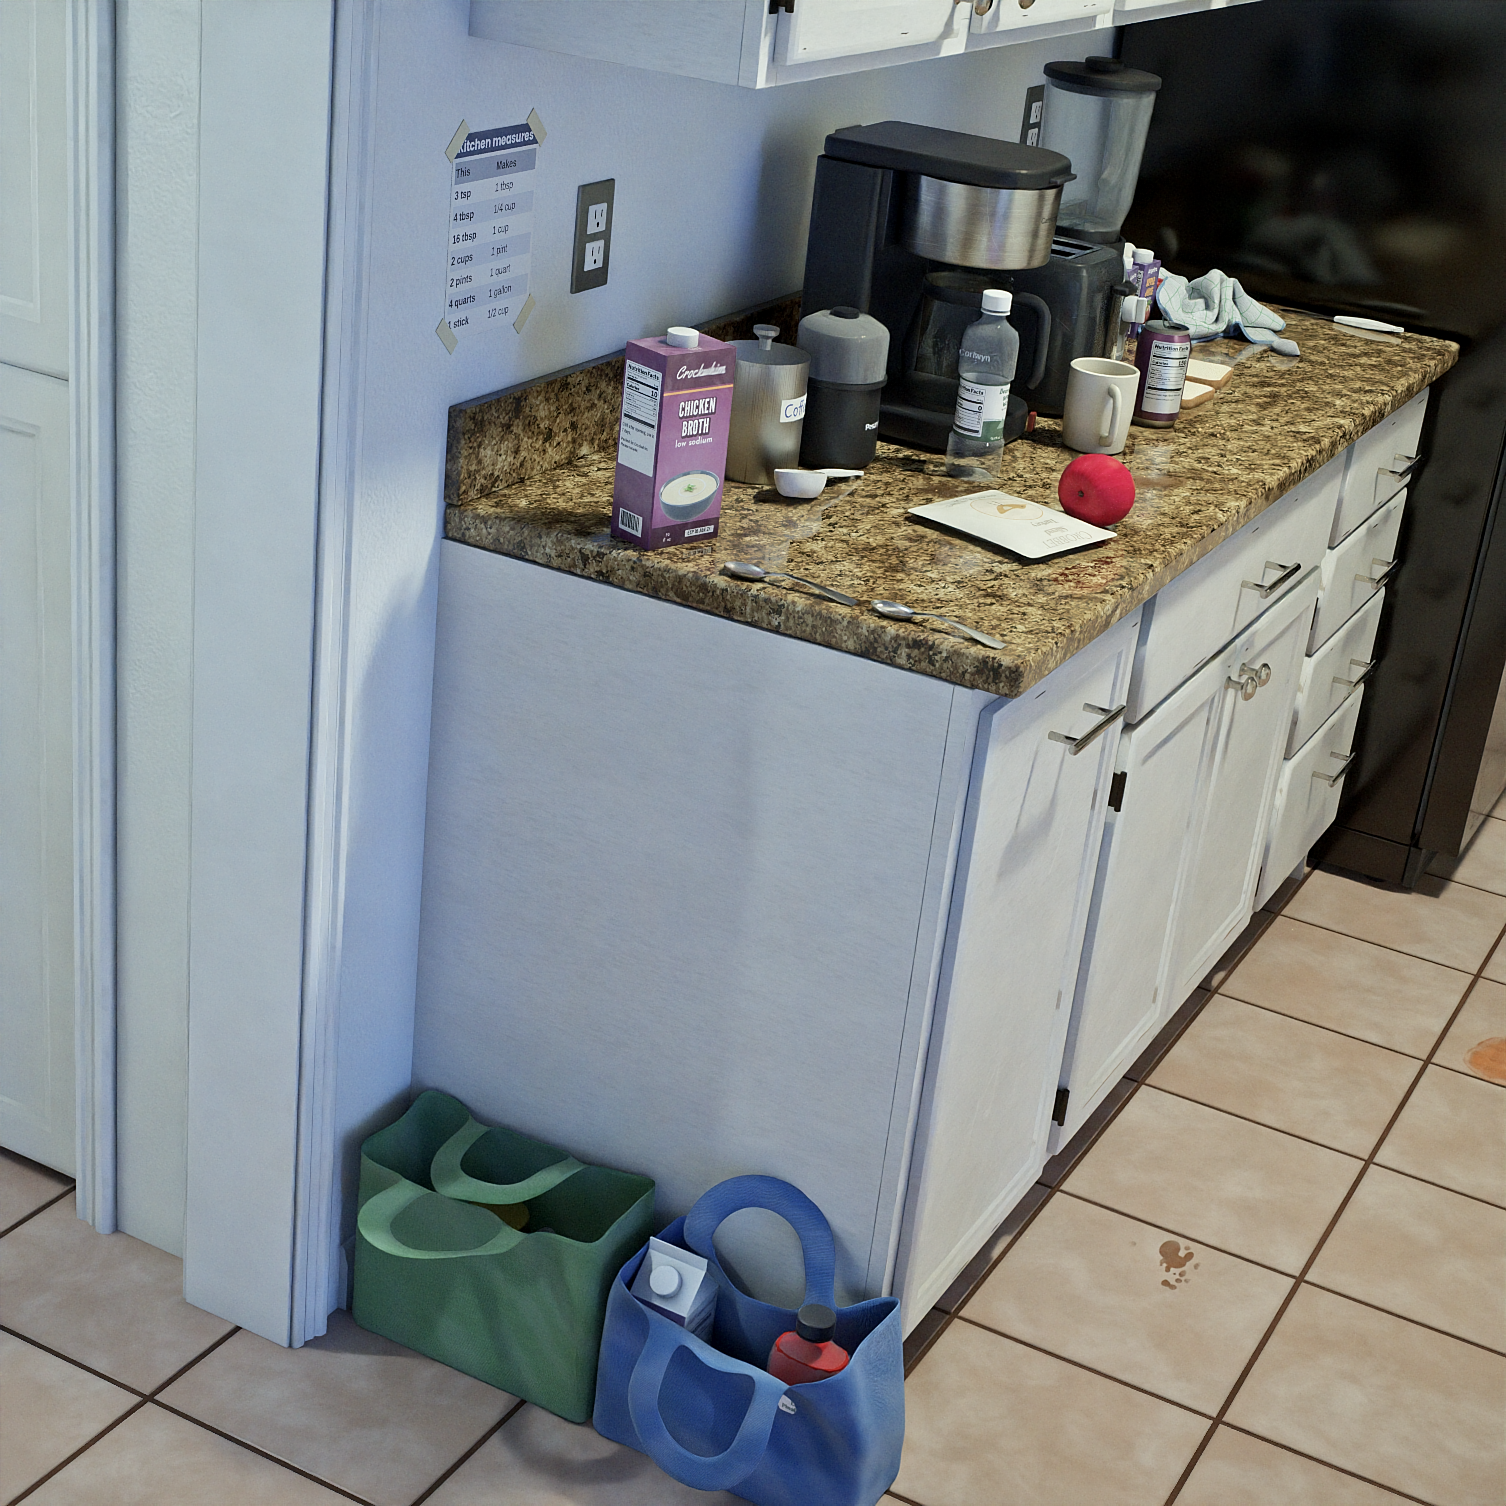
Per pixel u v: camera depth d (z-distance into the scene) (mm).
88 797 2592
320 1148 2566
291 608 2313
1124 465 2835
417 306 2319
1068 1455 2617
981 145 2784
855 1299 2521
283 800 2395
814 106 2944
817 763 2339
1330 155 3674
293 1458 2486
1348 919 3894
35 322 2464
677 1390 2503
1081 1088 2931
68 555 2543
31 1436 2475
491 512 2440
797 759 2348
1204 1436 2673
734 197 2827
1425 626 3831
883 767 2306
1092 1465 2606
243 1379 2590
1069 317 2941
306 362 2214
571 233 2530
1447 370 3594
